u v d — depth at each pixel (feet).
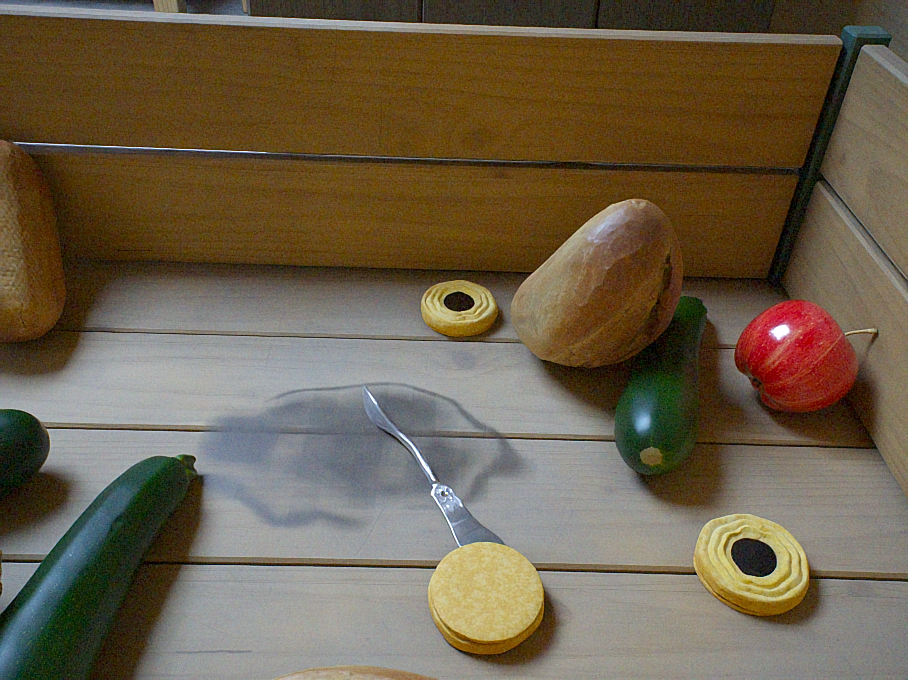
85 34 1.811
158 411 1.732
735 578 1.387
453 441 1.686
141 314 2.008
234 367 1.857
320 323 2.003
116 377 1.816
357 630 1.332
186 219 2.094
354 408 1.757
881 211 1.700
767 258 2.165
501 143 1.964
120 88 1.884
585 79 1.868
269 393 1.790
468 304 2.021
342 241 2.133
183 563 1.441
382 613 1.359
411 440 1.645
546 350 1.731
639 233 1.551
